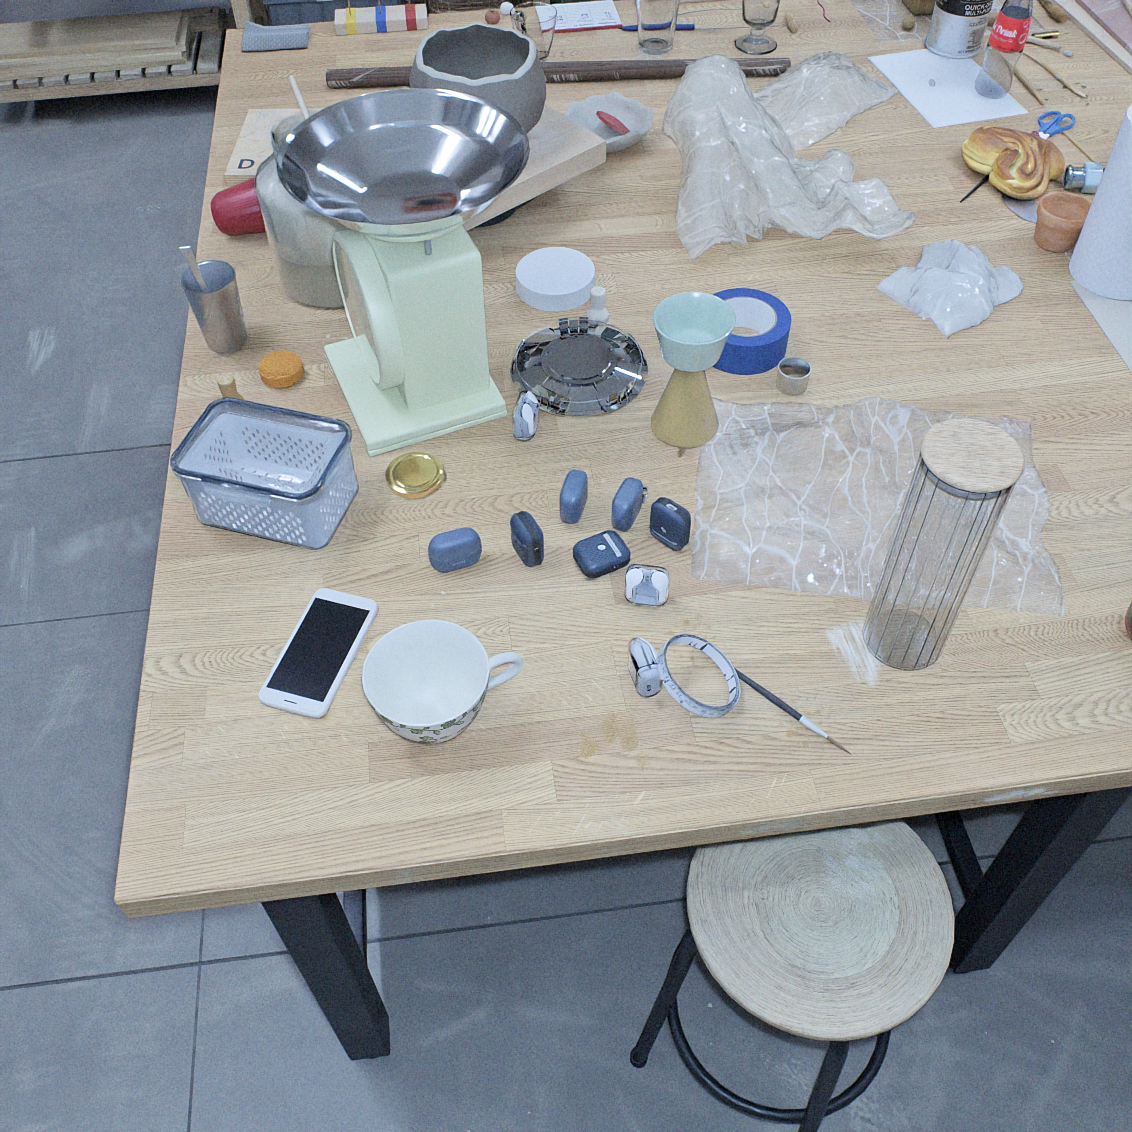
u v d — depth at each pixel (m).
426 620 1.086
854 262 1.592
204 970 1.758
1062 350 1.467
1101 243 1.494
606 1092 1.638
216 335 1.451
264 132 1.798
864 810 1.062
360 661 1.164
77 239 3.013
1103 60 1.964
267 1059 1.672
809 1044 1.678
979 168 1.709
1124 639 1.172
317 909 1.212
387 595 1.219
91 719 2.052
